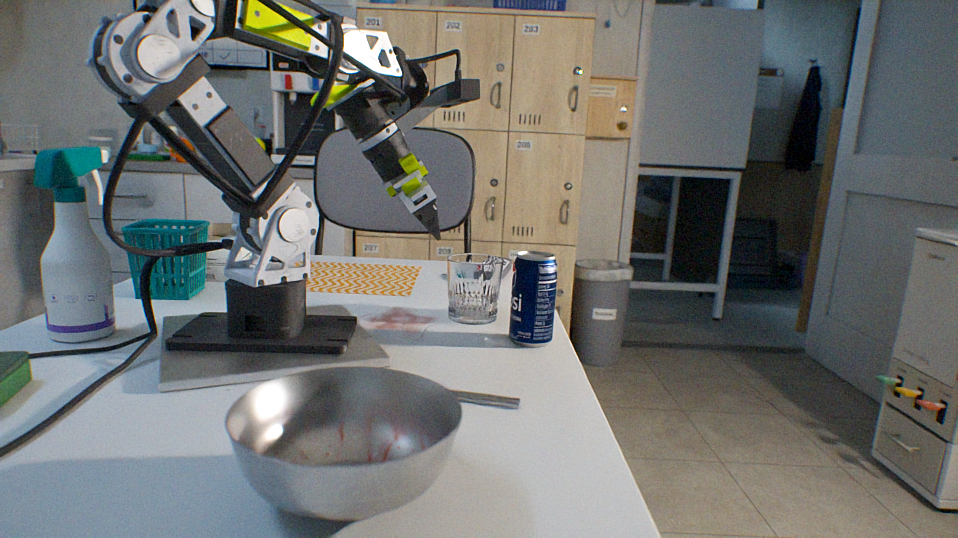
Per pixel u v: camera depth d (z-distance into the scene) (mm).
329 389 533
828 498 1859
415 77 860
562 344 845
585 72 2526
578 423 609
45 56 2907
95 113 2961
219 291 1037
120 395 624
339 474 378
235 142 675
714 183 4305
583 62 2517
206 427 566
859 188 2786
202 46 2878
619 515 460
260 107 2936
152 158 2557
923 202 2391
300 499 390
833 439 2248
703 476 1955
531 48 2509
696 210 4566
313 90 2461
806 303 3537
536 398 664
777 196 5029
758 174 4992
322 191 1705
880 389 2571
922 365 1879
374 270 1246
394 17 2490
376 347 765
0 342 755
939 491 1787
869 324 2688
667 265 4701
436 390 511
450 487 487
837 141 3331
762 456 2099
